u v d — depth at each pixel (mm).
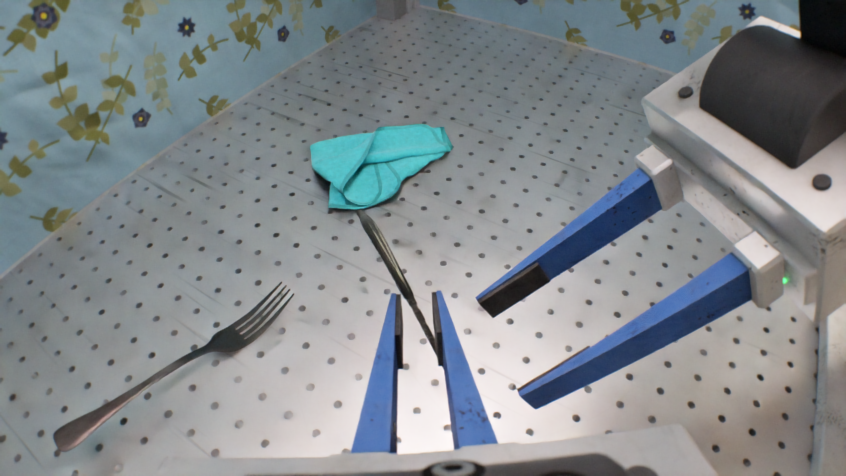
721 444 304
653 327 161
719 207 175
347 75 643
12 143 369
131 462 294
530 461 62
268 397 332
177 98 516
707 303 158
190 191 485
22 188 392
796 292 149
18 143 374
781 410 318
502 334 369
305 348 369
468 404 125
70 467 287
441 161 514
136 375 339
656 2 610
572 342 364
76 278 402
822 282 139
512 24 749
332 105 590
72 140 422
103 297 388
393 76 640
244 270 411
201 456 301
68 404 319
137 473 289
